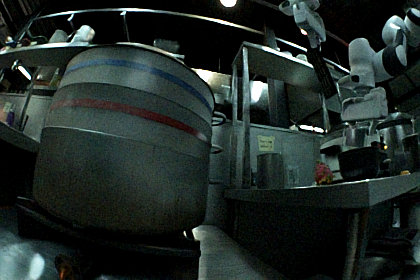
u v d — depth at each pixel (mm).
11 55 527
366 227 181
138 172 242
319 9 2185
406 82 3109
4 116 565
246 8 2484
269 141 983
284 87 1802
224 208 808
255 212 837
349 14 2066
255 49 880
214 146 473
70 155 204
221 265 310
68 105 229
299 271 772
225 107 3476
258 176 581
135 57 283
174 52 3586
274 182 532
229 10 2527
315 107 1337
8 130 250
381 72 370
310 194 287
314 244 849
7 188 269
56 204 177
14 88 2837
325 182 490
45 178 189
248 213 827
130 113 256
